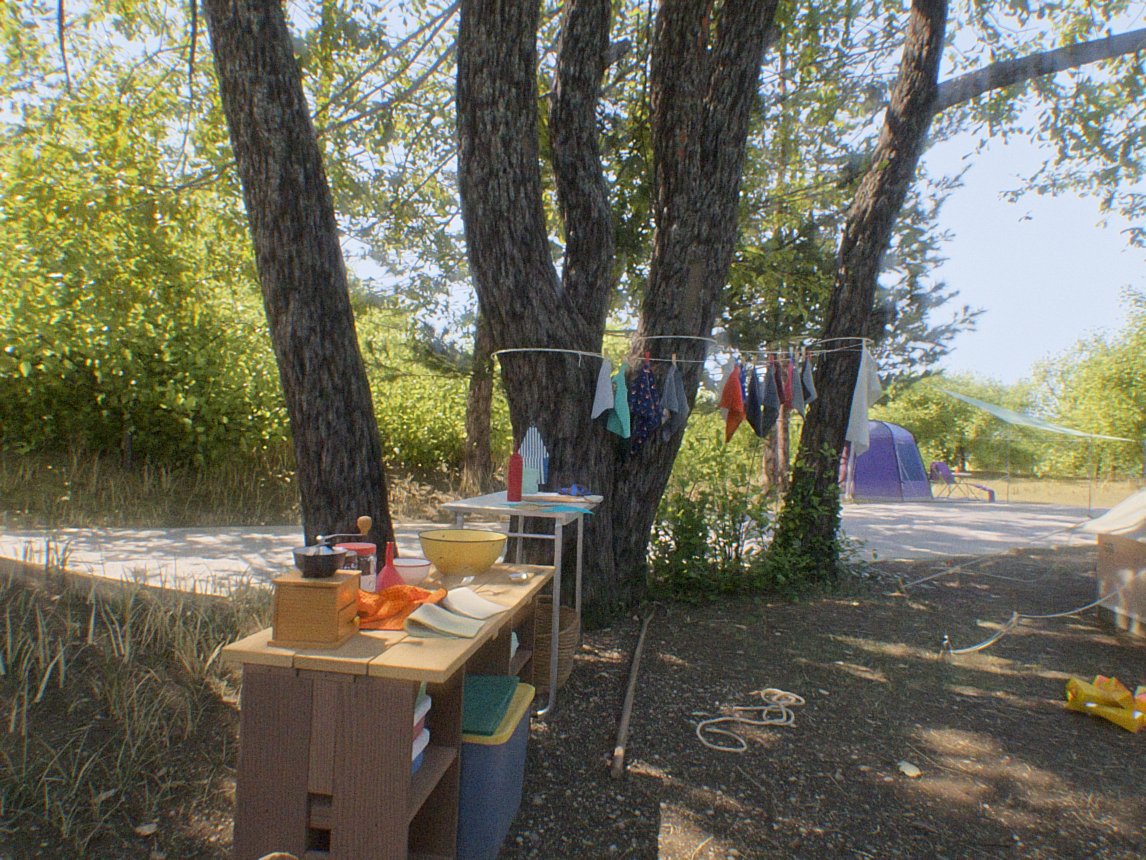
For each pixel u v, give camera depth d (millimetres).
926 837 1612
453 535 2008
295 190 3363
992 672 2904
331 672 1106
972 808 1756
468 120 3444
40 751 1446
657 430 3907
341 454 3406
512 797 1556
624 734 2043
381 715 1092
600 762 1928
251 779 1119
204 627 2233
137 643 1932
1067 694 2611
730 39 4287
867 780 1877
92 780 1460
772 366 4306
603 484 3593
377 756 1090
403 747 1085
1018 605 4408
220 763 1692
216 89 5226
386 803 1085
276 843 1109
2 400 6941
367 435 3493
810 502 4862
